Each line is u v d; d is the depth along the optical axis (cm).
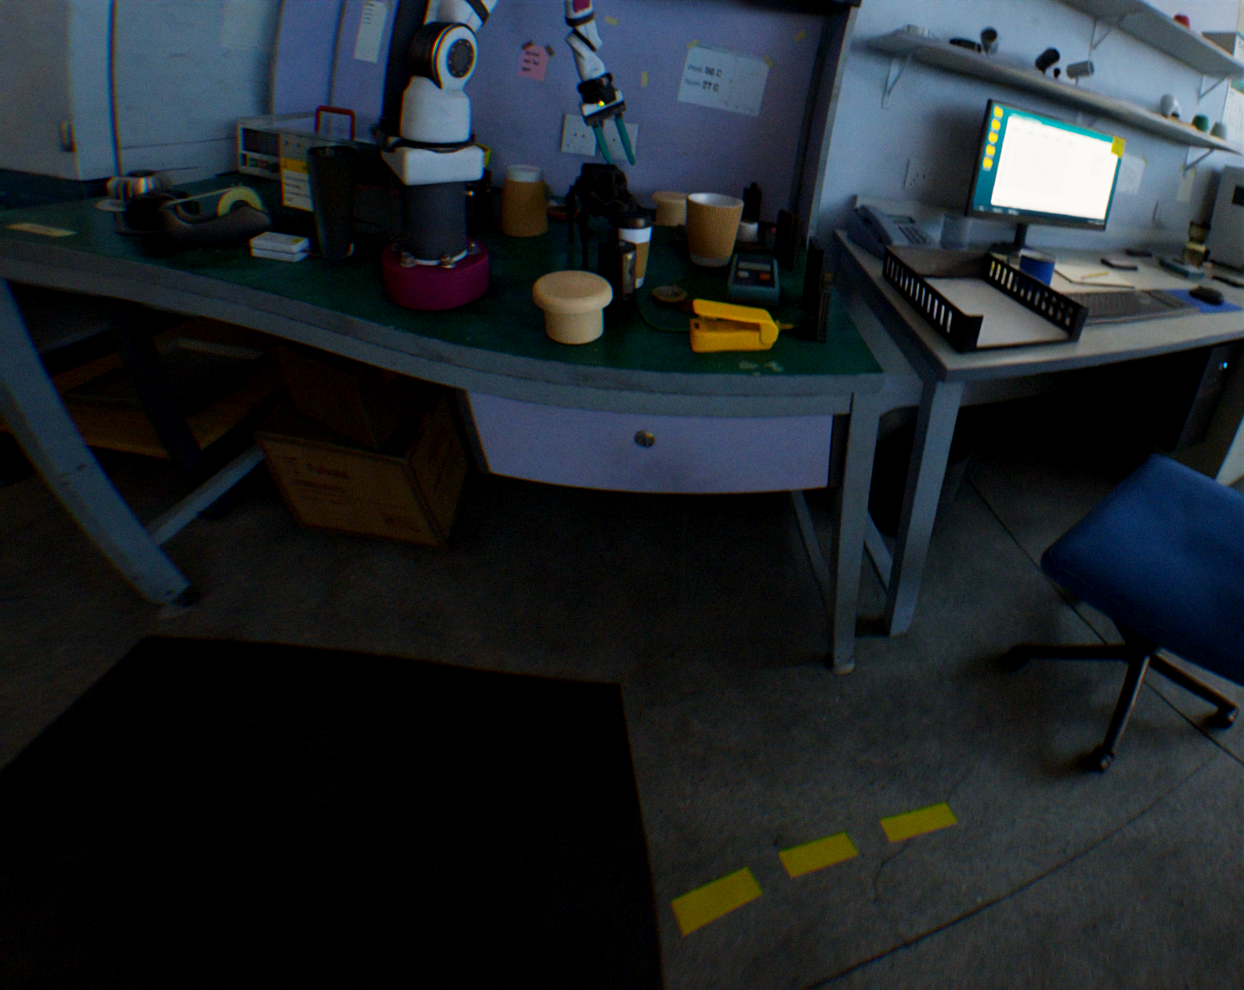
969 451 112.4
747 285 61.5
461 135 32.1
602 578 56.9
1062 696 61.8
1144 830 26.7
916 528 69.0
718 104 97.8
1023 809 33.4
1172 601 50.7
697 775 25.0
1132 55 168.7
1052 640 77.6
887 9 119.7
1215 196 215.1
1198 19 185.6
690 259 70.7
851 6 90.5
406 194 25.8
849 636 59.3
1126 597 52.3
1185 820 27.4
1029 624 82.0
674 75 91.2
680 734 31.7
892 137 128.1
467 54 30.9
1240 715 51.7
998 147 127.4
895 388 144.0
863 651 66.5
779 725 42.7
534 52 71.4
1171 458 146.3
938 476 69.0
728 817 19.5
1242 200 190.8
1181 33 149.0
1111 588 54.0
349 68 37.1
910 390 147.1
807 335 58.1
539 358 32.4
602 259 45.8
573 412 35.1
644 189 92.0
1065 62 153.3
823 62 108.6
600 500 77.5
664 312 51.7
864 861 18.8
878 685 58.8
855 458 53.7
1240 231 190.0
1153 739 49.1
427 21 51.4
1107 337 84.5
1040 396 178.5
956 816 30.9
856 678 59.2
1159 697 60.5
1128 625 49.0
